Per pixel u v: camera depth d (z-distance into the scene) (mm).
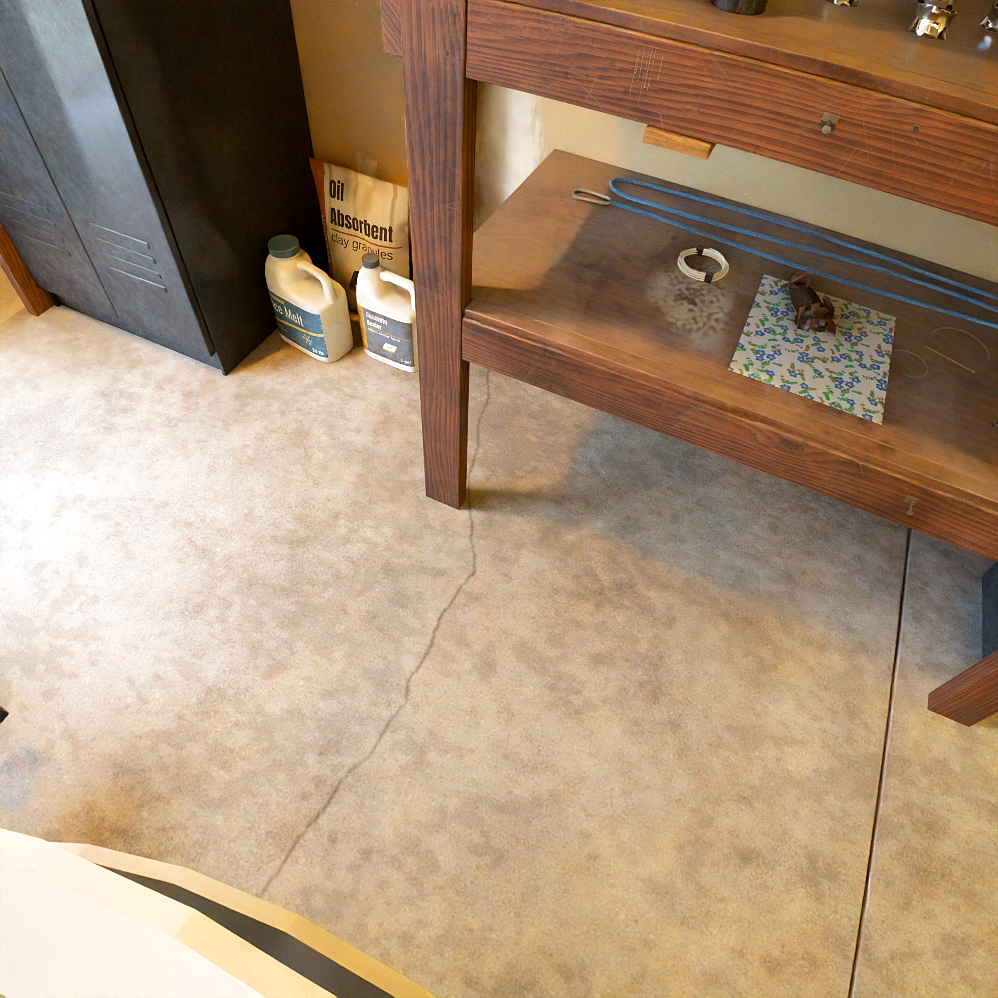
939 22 687
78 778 1138
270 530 1473
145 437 1613
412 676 1292
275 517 1495
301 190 1738
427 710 1253
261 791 1148
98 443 1593
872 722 1284
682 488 1613
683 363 1031
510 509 1546
